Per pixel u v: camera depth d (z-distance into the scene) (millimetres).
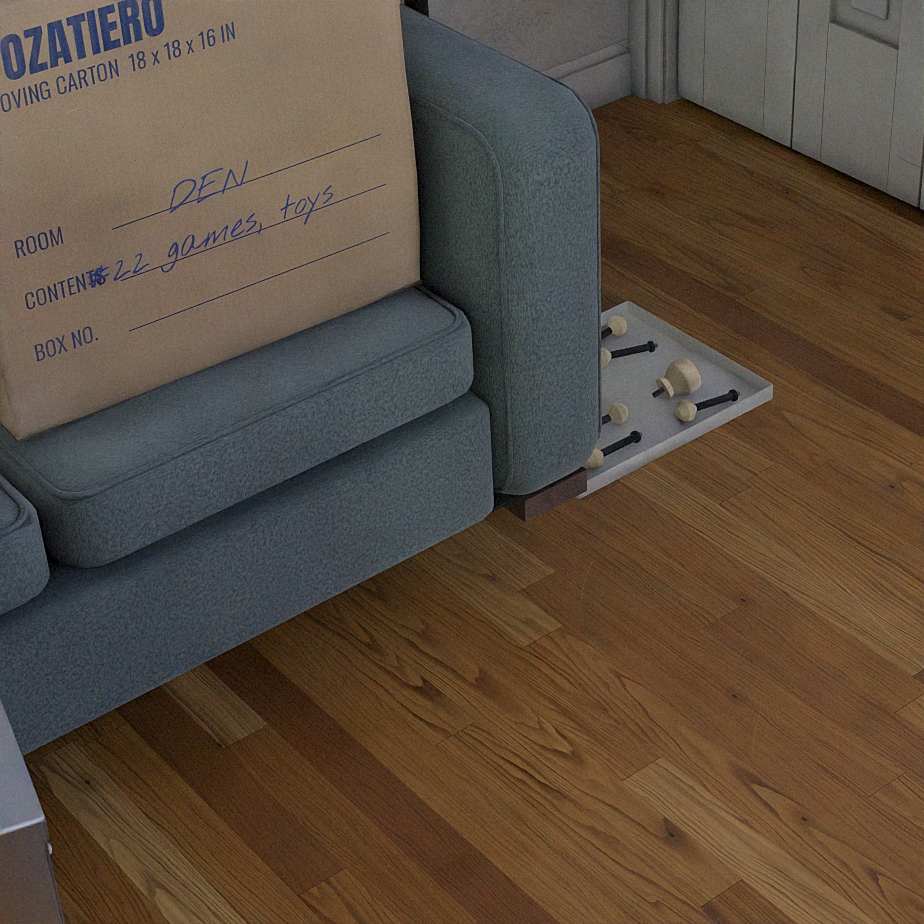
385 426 2073
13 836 1072
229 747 2200
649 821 2084
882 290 2885
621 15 3344
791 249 2987
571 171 2067
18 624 1919
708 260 2973
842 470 2549
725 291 2902
